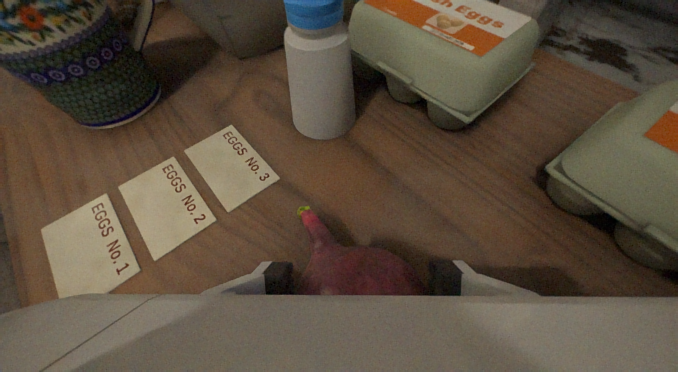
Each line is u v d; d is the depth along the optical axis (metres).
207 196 0.211
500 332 0.056
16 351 0.057
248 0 0.251
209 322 0.064
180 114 0.262
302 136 0.241
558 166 0.184
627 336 0.053
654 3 0.286
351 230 0.192
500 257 0.178
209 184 0.216
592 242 0.181
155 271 0.181
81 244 0.192
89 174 0.227
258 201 0.207
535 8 0.290
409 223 0.193
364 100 0.263
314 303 0.070
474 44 0.186
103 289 0.175
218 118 0.257
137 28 0.243
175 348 0.056
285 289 0.117
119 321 0.066
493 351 0.051
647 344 0.051
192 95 0.276
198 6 0.271
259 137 0.242
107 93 0.228
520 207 0.197
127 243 0.192
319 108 0.208
